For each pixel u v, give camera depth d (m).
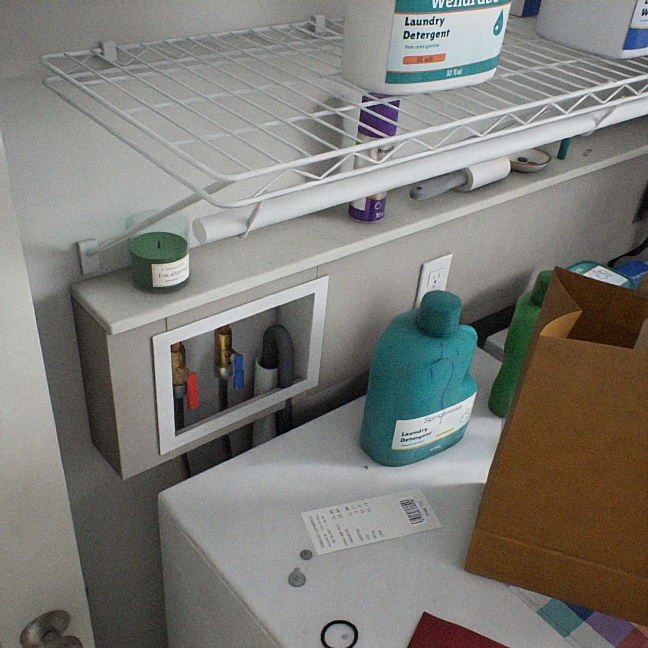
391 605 1.032
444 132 1.340
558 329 0.886
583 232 1.641
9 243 0.697
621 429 0.879
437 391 1.160
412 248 1.288
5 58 0.823
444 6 0.774
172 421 1.140
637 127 1.667
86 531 1.313
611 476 0.916
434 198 1.311
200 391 1.285
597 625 1.029
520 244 1.503
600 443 0.897
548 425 0.901
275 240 1.155
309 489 1.187
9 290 0.723
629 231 1.780
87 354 1.065
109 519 1.333
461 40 0.811
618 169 1.588
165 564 1.250
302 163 0.666
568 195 1.517
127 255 1.060
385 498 1.183
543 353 0.846
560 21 1.014
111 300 0.998
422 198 1.260
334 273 1.196
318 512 1.150
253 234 1.165
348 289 1.239
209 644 1.216
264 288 1.115
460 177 1.309
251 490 1.176
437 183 1.278
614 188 1.622
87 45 0.871
